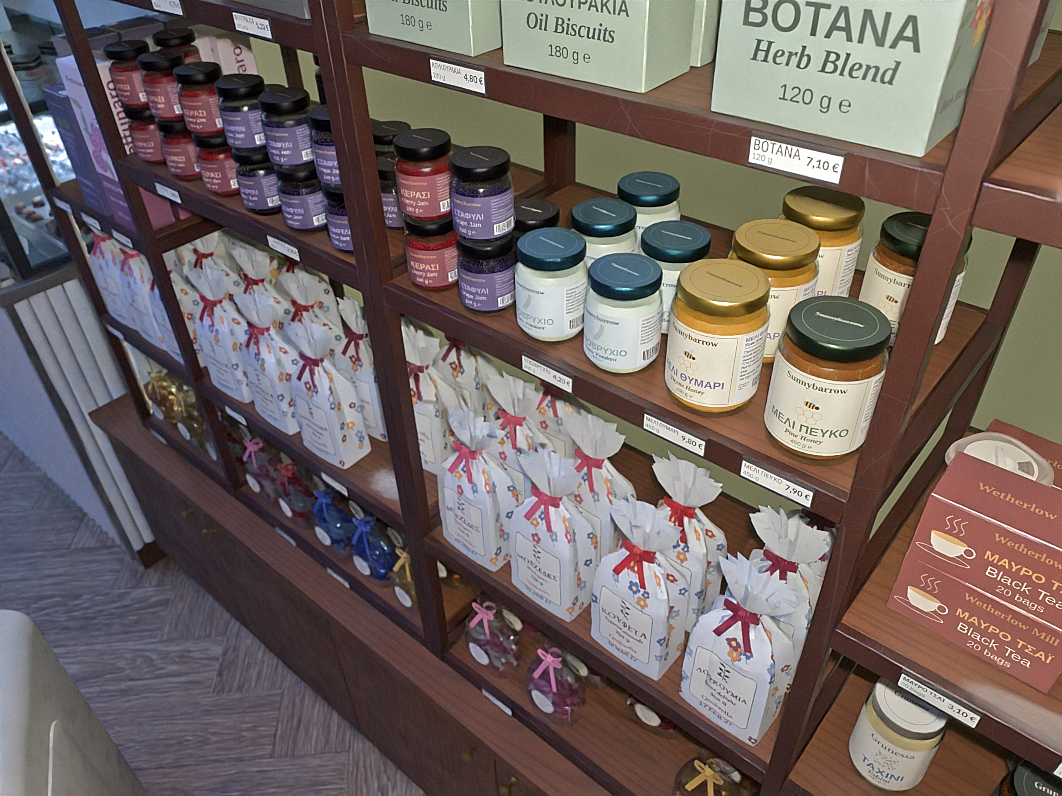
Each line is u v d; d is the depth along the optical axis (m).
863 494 0.602
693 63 0.622
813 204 0.758
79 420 1.901
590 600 1.050
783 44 0.492
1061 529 0.590
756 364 0.673
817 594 0.886
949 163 0.451
